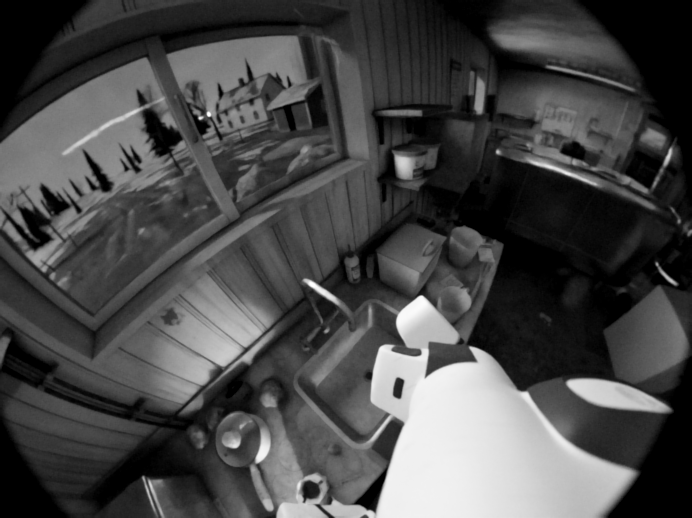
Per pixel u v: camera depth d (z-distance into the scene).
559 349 1.143
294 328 0.862
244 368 0.745
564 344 1.150
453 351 0.144
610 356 0.883
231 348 0.680
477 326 1.519
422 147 0.758
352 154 0.817
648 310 0.583
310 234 0.734
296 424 0.585
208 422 0.570
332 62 0.553
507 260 1.917
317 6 0.323
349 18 0.394
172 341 0.484
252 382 0.713
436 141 0.815
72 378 0.266
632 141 1.007
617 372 0.754
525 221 1.510
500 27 0.725
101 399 0.311
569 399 0.050
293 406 0.631
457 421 0.066
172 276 0.466
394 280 0.858
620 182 0.842
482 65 1.363
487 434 0.052
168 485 0.328
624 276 0.889
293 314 0.837
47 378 0.190
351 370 0.878
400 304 0.849
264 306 0.722
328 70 0.580
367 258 0.995
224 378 0.681
